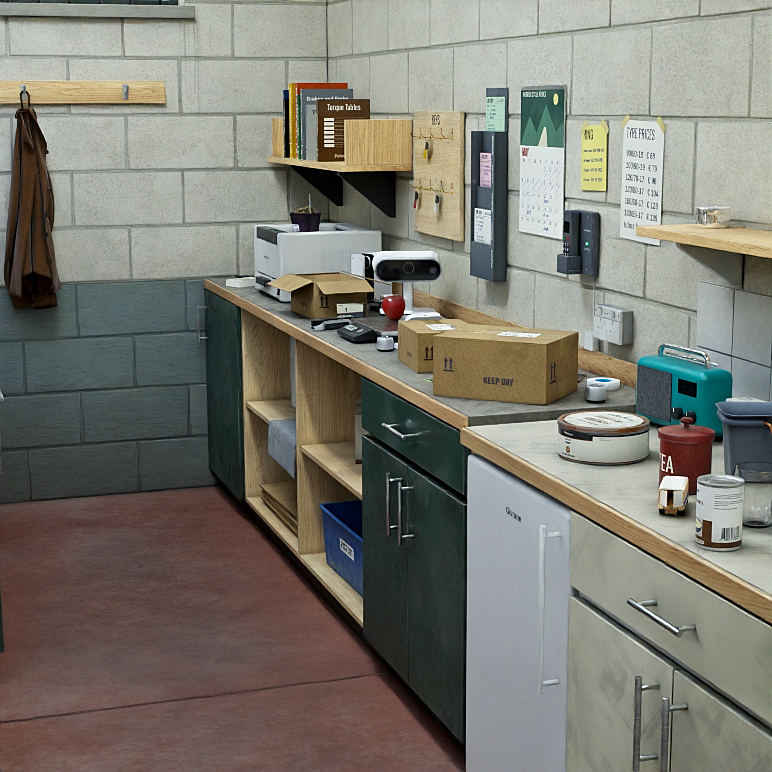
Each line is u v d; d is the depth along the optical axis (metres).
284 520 5.424
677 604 2.444
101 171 6.047
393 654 4.083
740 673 2.270
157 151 6.101
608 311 3.852
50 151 5.967
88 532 5.742
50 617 4.789
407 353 4.120
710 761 2.373
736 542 2.414
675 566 2.442
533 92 4.287
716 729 2.349
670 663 2.498
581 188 4.038
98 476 6.260
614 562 2.653
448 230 4.970
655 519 2.597
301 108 5.781
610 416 3.094
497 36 4.527
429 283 5.247
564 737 2.920
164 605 4.899
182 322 6.258
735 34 3.275
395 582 4.026
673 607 2.457
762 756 2.225
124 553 5.471
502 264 4.562
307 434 5.017
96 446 6.235
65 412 6.169
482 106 4.676
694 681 2.421
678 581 2.436
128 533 5.726
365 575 4.288
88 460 6.234
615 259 3.882
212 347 6.163
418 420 3.764
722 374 3.154
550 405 3.584
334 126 5.579
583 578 2.780
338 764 3.712
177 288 6.226
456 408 3.553
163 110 6.080
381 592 4.152
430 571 3.749
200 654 4.460
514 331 3.748
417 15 5.187
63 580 5.162
